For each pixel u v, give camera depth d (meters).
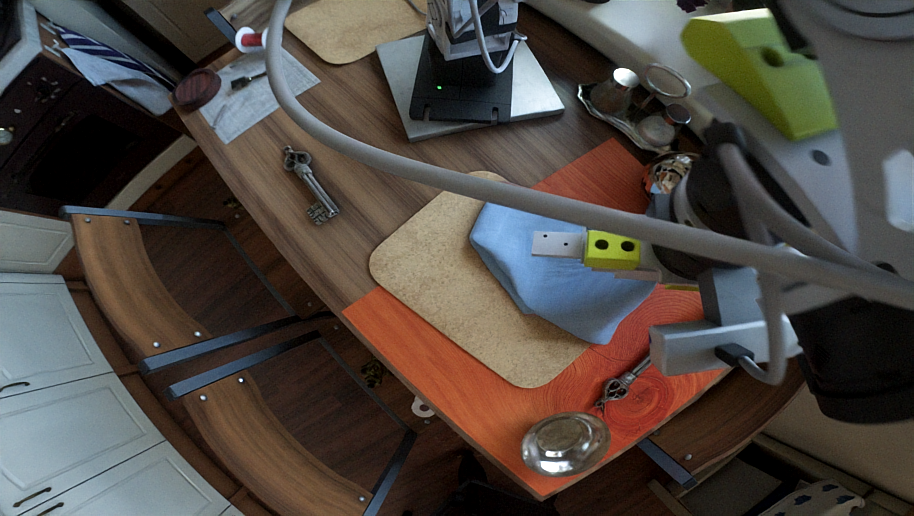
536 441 0.406
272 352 0.564
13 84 0.394
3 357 0.598
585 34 0.381
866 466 0.472
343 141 0.073
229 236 0.760
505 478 1.136
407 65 0.415
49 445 0.570
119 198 0.997
